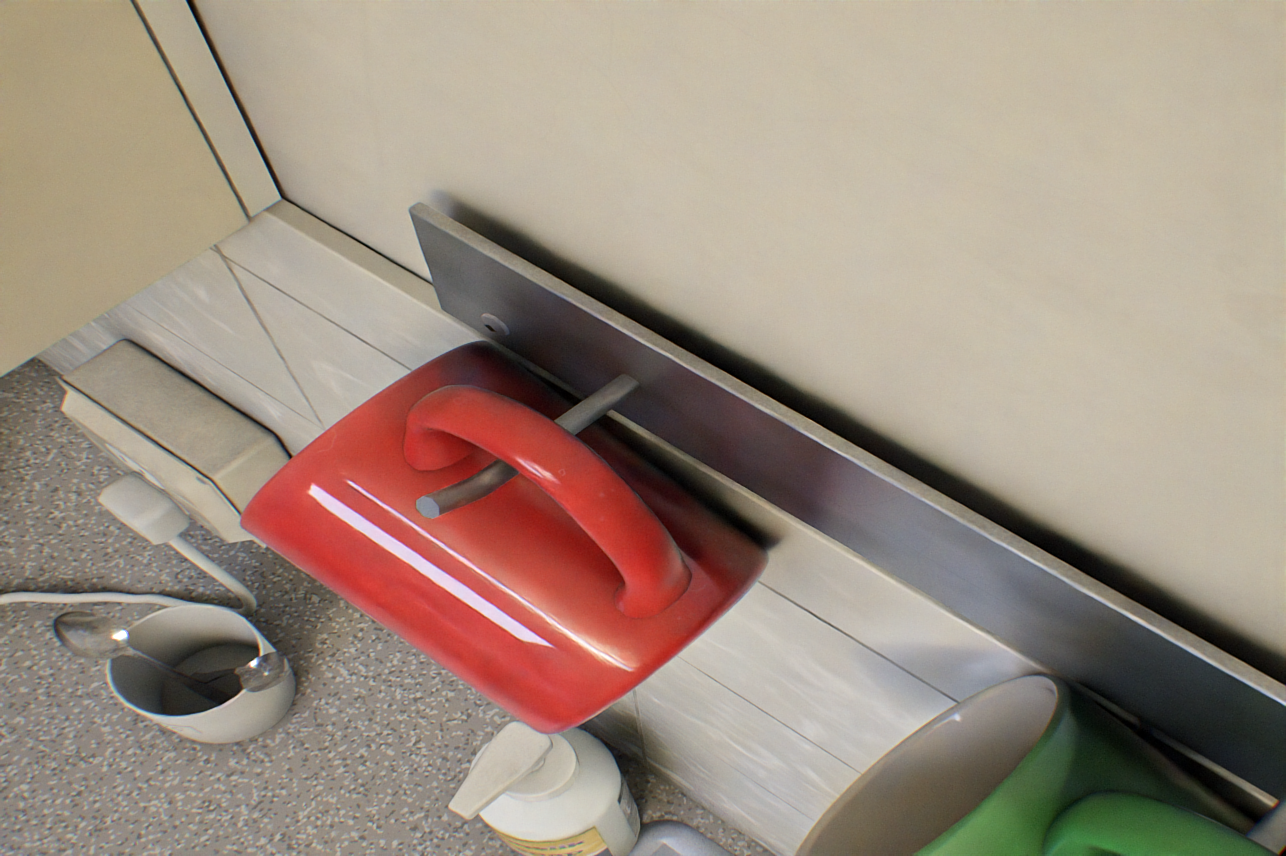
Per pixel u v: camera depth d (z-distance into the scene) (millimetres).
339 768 860
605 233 296
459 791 632
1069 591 274
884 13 189
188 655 892
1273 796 296
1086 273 208
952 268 229
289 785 855
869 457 285
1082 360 228
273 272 447
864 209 230
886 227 230
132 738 871
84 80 320
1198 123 171
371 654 898
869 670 410
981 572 292
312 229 397
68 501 957
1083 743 292
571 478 297
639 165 263
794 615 411
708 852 827
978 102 192
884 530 305
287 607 915
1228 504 237
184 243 385
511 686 338
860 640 392
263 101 353
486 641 333
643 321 322
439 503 293
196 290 532
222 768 861
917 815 352
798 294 267
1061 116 184
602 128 260
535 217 311
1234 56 159
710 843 831
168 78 337
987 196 208
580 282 325
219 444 675
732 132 235
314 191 385
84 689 888
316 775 858
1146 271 200
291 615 912
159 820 845
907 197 220
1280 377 201
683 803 846
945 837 279
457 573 328
